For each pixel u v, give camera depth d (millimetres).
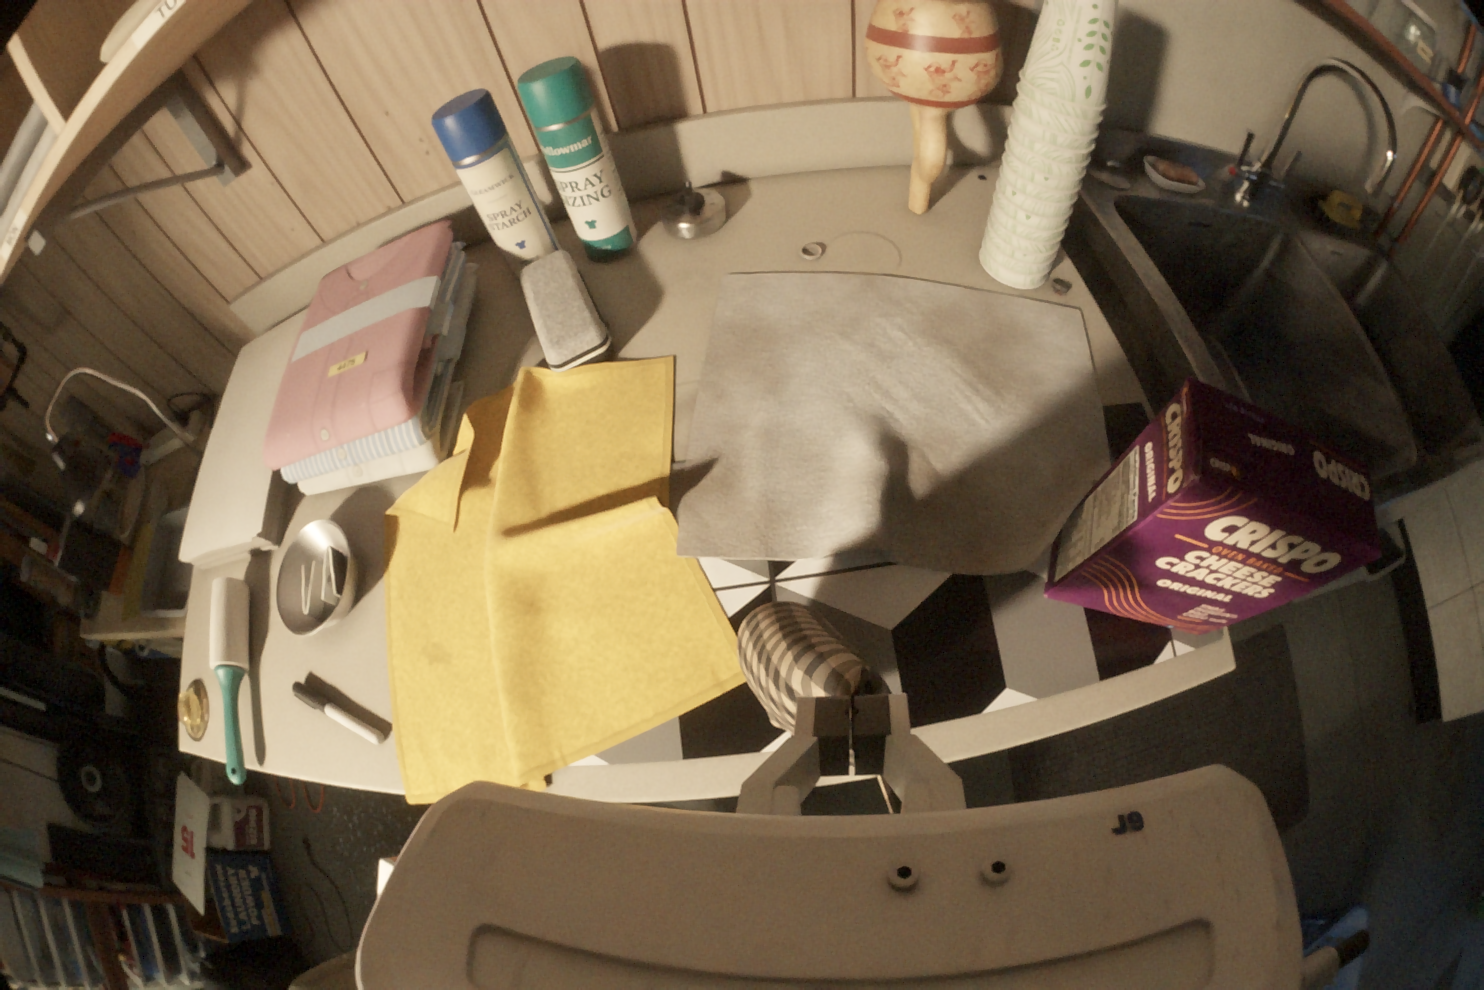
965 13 307
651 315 543
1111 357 473
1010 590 398
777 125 551
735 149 578
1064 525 384
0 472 517
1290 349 606
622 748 383
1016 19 414
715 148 574
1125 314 589
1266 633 1095
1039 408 452
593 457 482
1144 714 1085
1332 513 178
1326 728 938
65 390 518
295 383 442
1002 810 98
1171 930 62
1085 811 91
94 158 158
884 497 415
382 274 487
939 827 98
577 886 93
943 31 323
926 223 564
